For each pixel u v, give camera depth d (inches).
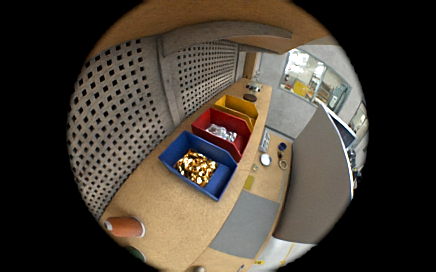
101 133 4.80
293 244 21.76
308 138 28.69
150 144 11.38
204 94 18.44
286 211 20.34
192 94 15.32
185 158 10.29
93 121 3.75
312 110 59.55
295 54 127.67
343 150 9.53
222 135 12.86
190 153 10.82
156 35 5.20
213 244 14.61
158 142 12.68
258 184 27.66
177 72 10.57
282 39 4.56
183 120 16.14
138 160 10.05
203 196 8.40
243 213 21.36
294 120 75.68
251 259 9.93
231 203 8.03
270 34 3.10
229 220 20.01
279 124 87.39
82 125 2.65
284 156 34.89
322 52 26.24
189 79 13.08
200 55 12.24
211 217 6.99
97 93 3.58
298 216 14.00
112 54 2.99
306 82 152.50
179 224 6.13
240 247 13.68
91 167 3.69
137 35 3.15
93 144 4.03
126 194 6.76
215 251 12.98
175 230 5.60
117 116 6.40
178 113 14.33
